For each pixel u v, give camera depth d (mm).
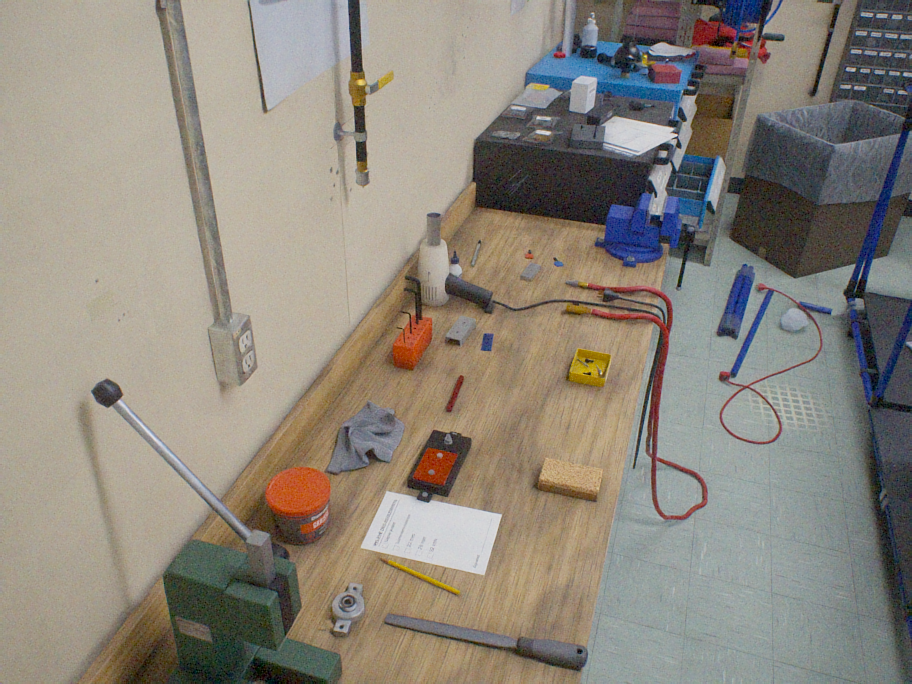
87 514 1025
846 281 3775
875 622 2175
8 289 833
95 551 1055
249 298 1321
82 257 929
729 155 3565
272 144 1299
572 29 3141
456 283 1960
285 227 1396
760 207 3889
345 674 1140
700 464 2694
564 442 1568
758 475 2653
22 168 821
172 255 1096
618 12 3389
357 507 1413
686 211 3109
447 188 2303
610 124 2592
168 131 1037
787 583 2281
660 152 2597
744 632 2142
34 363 888
